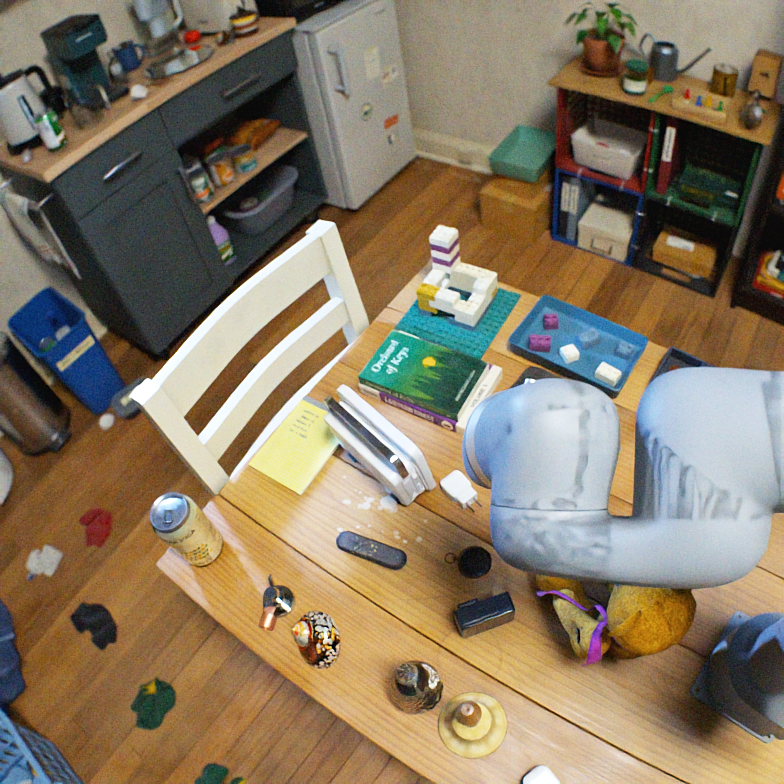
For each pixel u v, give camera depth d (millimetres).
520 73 2134
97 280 1792
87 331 1807
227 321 832
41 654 1476
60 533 1726
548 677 666
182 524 728
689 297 1989
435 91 2443
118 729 1333
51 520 1760
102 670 1439
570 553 321
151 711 1334
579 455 331
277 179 2404
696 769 565
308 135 2170
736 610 673
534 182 2100
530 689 661
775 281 1814
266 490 881
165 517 733
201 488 1771
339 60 1926
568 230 2195
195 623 1506
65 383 1841
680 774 566
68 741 1314
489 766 611
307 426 935
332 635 699
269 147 2128
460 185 2552
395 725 655
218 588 791
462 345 998
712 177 1778
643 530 300
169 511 738
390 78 2273
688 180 1777
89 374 1886
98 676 1429
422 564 780
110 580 1609
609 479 345
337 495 861
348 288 992
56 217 1602
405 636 723
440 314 1048
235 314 840
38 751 1161
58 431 1940
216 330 818
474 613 681
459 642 709
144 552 1656
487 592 745
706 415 287
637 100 1599
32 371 1819
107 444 1924
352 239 2408
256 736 1306
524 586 742
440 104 2483
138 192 1649
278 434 933
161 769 1263
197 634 1486
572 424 332
